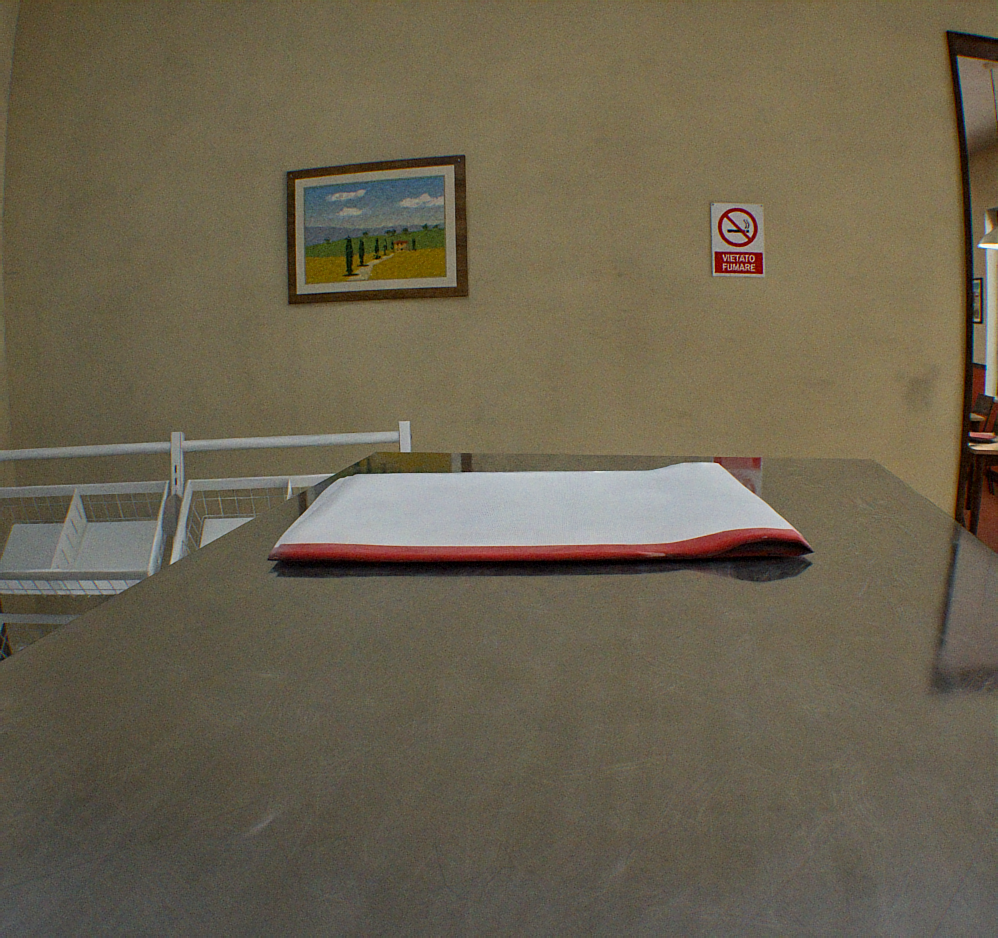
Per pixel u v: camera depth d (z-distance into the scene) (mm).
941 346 2084
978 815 194
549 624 374
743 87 2056
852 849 191
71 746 249
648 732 270
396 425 2436
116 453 1985
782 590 404
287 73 2289
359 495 603
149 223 2469
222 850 201
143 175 2442
